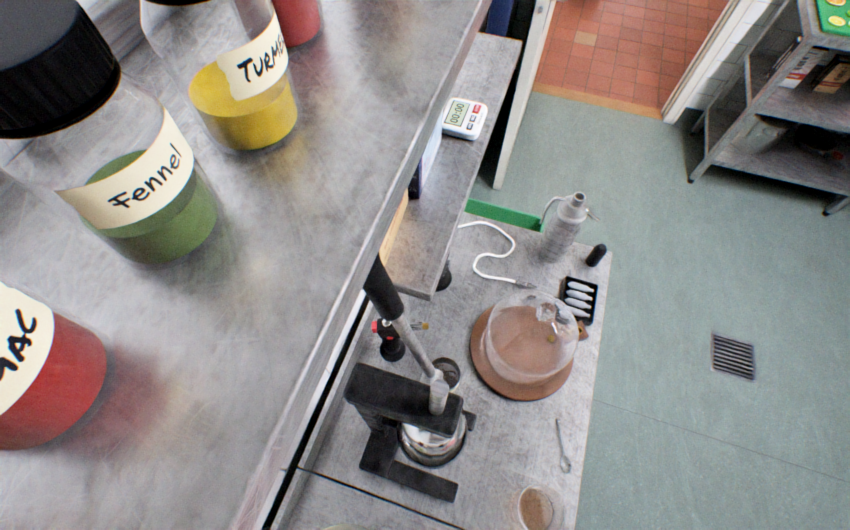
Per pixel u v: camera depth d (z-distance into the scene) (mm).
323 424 860
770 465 1711
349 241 196
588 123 2649
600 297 1069
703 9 3269
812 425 1787
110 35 246
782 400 1836
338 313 184
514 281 1075
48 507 143
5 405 122
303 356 169
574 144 2560
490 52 744
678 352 1936
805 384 1871
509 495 853
